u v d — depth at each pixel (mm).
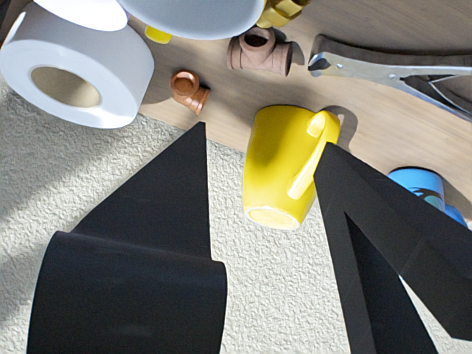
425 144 548
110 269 53
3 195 598
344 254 117
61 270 52
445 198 648
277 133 540
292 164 529
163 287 54
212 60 513
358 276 111
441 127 511
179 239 74
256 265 669
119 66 482
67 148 639
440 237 93
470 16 365
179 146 104
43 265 51
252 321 646
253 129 568
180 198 85
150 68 533
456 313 81
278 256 681
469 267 85
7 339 553
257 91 544
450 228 98
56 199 617
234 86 546
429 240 91
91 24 406
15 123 627
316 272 690
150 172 91
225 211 677
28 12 477
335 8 403
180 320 53
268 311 656
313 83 505
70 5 387
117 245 58
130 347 51
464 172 577
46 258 52
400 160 594
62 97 560
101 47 469
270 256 678
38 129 634
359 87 490
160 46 513
